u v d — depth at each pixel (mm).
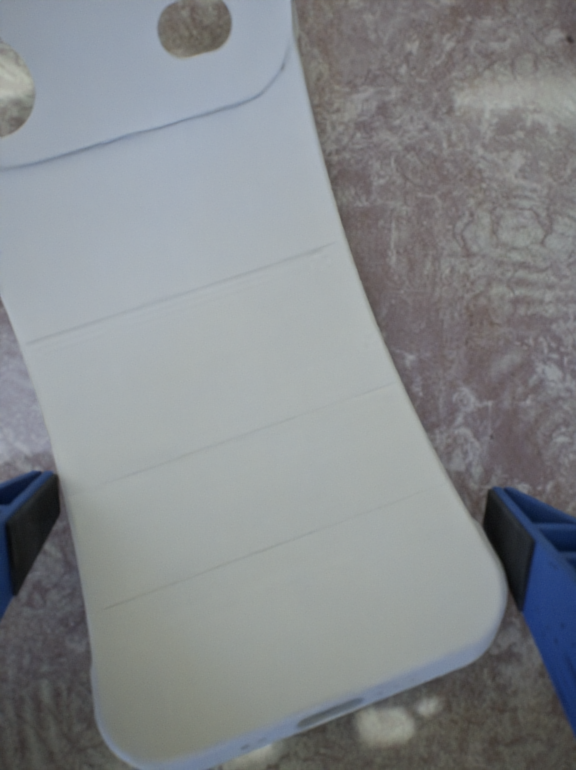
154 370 146
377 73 167
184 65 133
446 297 165
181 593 127
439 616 118
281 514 134
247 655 118
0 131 157
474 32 170
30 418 154
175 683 117
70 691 151
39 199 139
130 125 136
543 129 170
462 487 163
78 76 129
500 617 118
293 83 141
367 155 165
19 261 141
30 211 139
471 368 165
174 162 142
